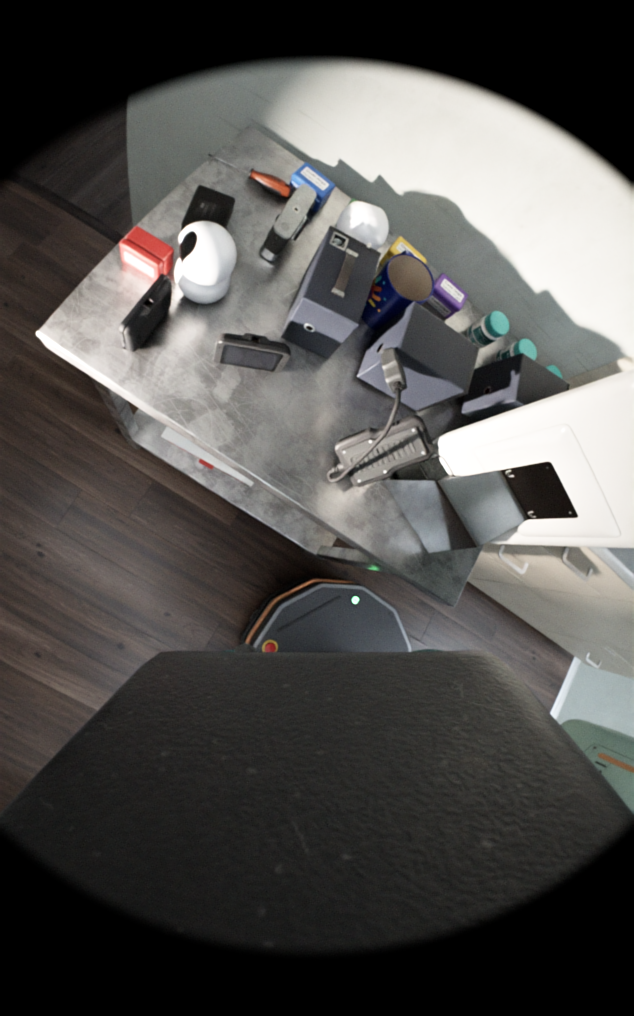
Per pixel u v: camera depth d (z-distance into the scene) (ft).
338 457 2.017
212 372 1.833
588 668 6.422
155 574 4.312
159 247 1.642
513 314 2.376
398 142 1.777
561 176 1.520
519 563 3.659
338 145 1.940
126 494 4.258
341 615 4.094
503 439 1.449
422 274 1.913
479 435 1.547
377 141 1.822
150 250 1.629
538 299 2.185
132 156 2.633
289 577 4.798
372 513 2.063
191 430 1.790
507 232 1.929
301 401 1.968
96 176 4.251
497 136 1.510
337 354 2.046
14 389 3.924
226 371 1.855
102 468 4.191
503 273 2.163
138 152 2.573
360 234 1.763
